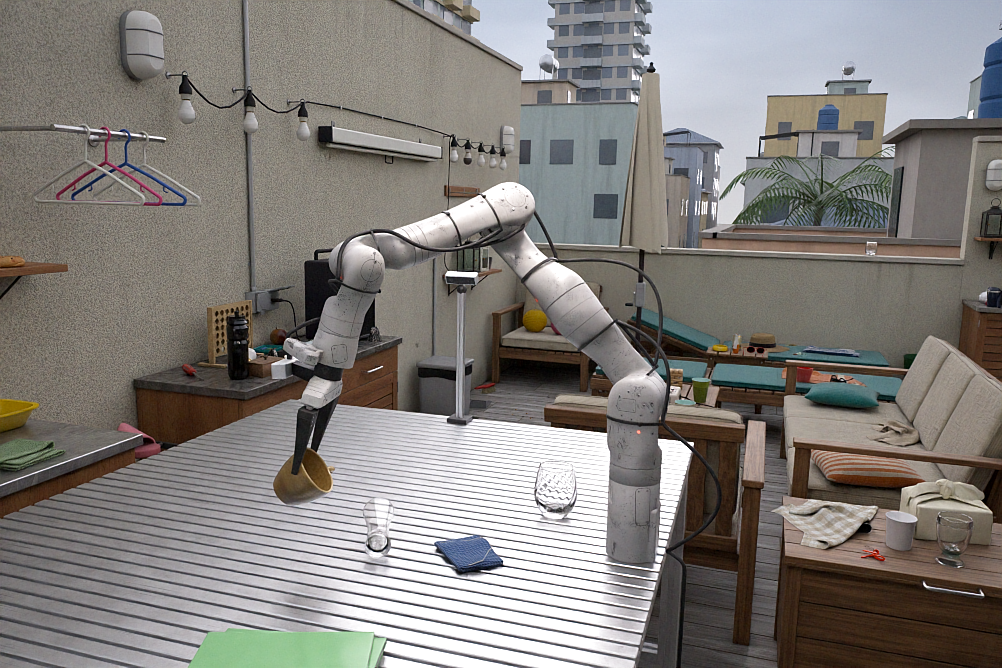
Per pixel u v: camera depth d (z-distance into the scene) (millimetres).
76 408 2607
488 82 6064
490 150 5986
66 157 2500
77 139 2535
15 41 2306
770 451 4798
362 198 4327
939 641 2115
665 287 6692
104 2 2597
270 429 2175
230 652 1054
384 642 1102
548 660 1100
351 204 4219
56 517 1555
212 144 3144
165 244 2938
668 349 6710
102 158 2634
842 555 2204
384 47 4442
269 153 3502
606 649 1130
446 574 1348
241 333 2818
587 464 1934
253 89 3364
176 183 2430
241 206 3344
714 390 4515
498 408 5668
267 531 1506
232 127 3252
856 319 6250
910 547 2249
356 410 2386
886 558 2191
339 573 1343
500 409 5642
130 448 2137
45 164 2430
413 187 4932
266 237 3526
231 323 2806
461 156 5650
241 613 1207
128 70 2691
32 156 2386
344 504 1648
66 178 2506
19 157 2345
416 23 4806
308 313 3616
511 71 6563
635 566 1392
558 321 1424
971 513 2283
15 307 2368
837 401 4194
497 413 5534
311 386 1298
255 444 2036
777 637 2576
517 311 7147
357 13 4136
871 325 6221
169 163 2928
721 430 2536
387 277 4681
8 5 2277
